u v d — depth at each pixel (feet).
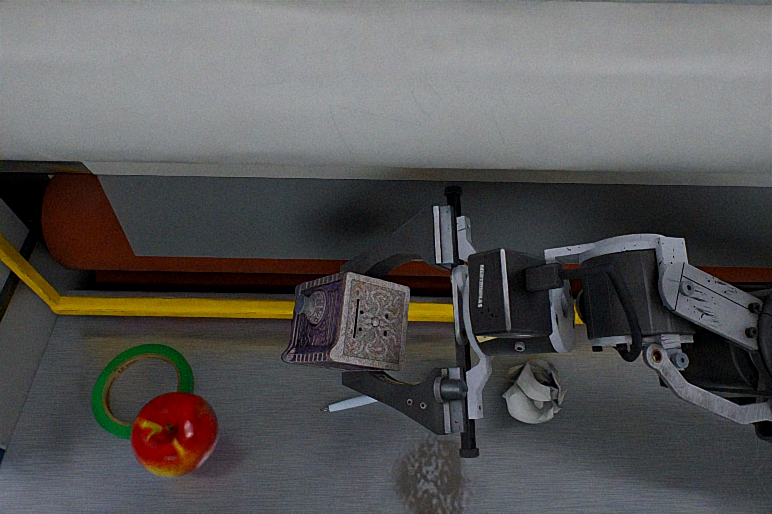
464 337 1.147
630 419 1.961
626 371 2.060
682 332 0.952
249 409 1.967
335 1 0.968
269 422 1.942
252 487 1.823
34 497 1.800
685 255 0.968
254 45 0.916
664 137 0.963
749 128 0.950
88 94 0.930
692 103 0.928
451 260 1.218
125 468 1.852
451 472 1.853
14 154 1.036
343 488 1.824
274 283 2.291
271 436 1.915
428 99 0.929
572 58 0.915
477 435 1.924
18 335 1.943
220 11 0.939
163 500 1.799
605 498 1.816
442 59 0.915
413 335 2.133
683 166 1.034
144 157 1.039
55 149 1.014
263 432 1.923
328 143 0.985
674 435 1.931
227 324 2.150
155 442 1.655
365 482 1.835
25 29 0.920
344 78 0.919
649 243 0.976
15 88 0.927
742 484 1.844
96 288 2.295
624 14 0.946
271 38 0.918
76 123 0.959
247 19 0.930
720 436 1.931
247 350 2.091
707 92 0.922
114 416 1.945
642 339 0.975
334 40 0.918
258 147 0.998
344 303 1.266
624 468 1.869
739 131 0.954
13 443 1.893
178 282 2.291
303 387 2.013
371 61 0.915
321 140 0.979
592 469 1.866
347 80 0.920
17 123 0.960
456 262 1.230
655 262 0.970
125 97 0.931
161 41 0.917
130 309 1.998
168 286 2.292
